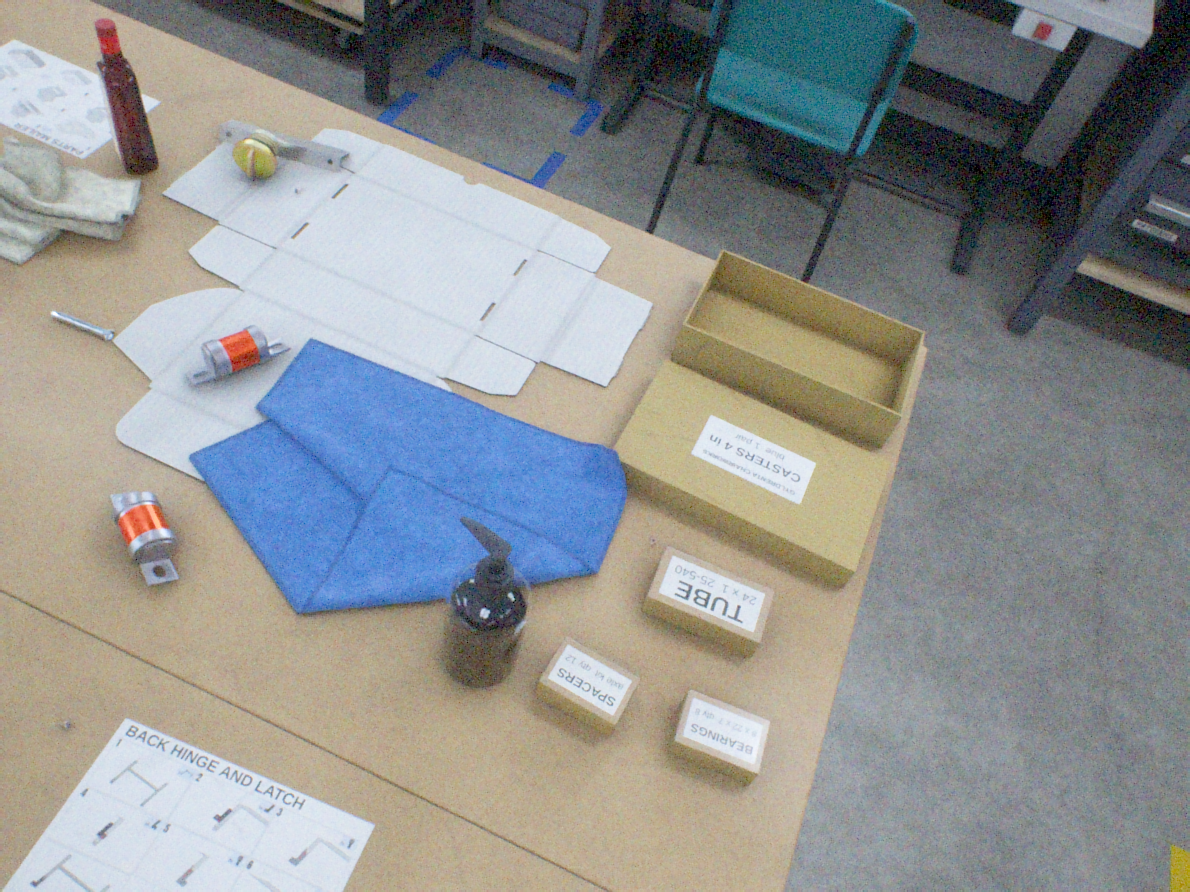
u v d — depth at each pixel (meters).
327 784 0.784
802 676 0.915
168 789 0.761
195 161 1.201
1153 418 2.502
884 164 2.994
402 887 0.748
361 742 0.808
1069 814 1.807
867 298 2.598
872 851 1.702
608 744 0.843
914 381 1.182
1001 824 1.773
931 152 3.055
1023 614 2.062
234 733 0.796
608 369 1.105
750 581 0.933
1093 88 2.753
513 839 0.783
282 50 2.820
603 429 1.054
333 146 1.258
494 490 0.979
